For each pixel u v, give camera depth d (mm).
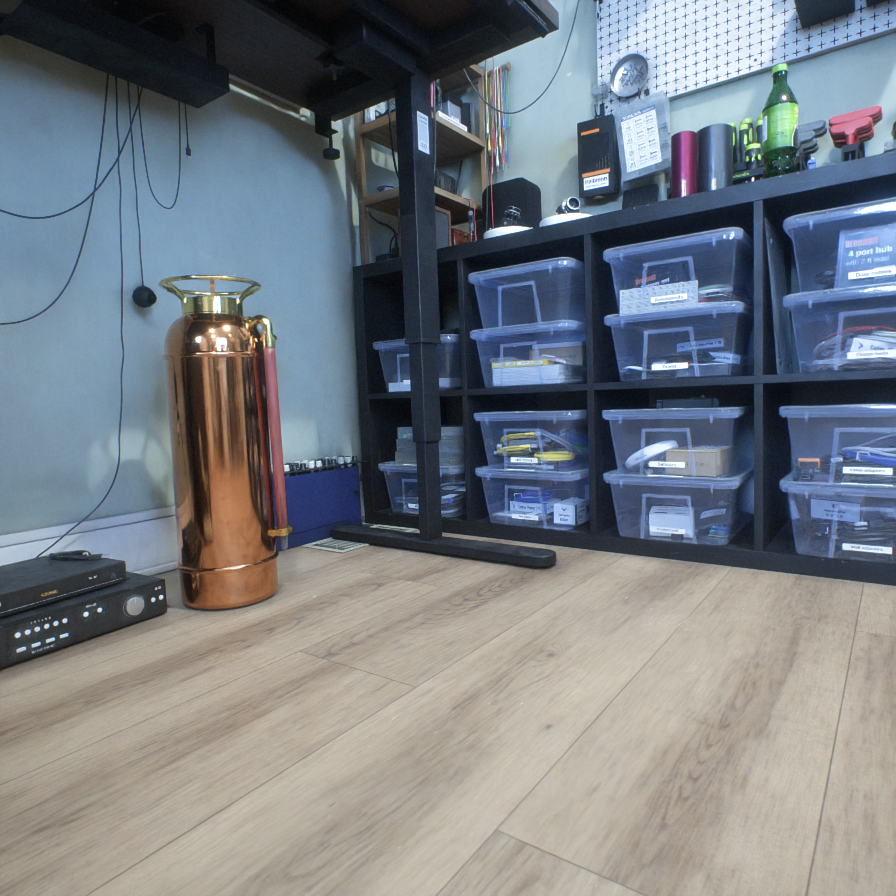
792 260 1533
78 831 550
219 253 1538
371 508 1870
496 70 1913
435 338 1482
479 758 637
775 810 542
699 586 1165
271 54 1414
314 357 1791
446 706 748
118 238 1340
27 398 1204
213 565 1115
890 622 956
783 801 554
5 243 1171
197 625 1058
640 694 759
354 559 1461
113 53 1175
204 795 594
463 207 1900
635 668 831
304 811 565
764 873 473
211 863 505
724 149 1424
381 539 1568
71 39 1126
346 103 1576
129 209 1358
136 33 1171
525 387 1534
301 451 1757
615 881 471
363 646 940
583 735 673
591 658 867
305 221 1758
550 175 1885
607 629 971
